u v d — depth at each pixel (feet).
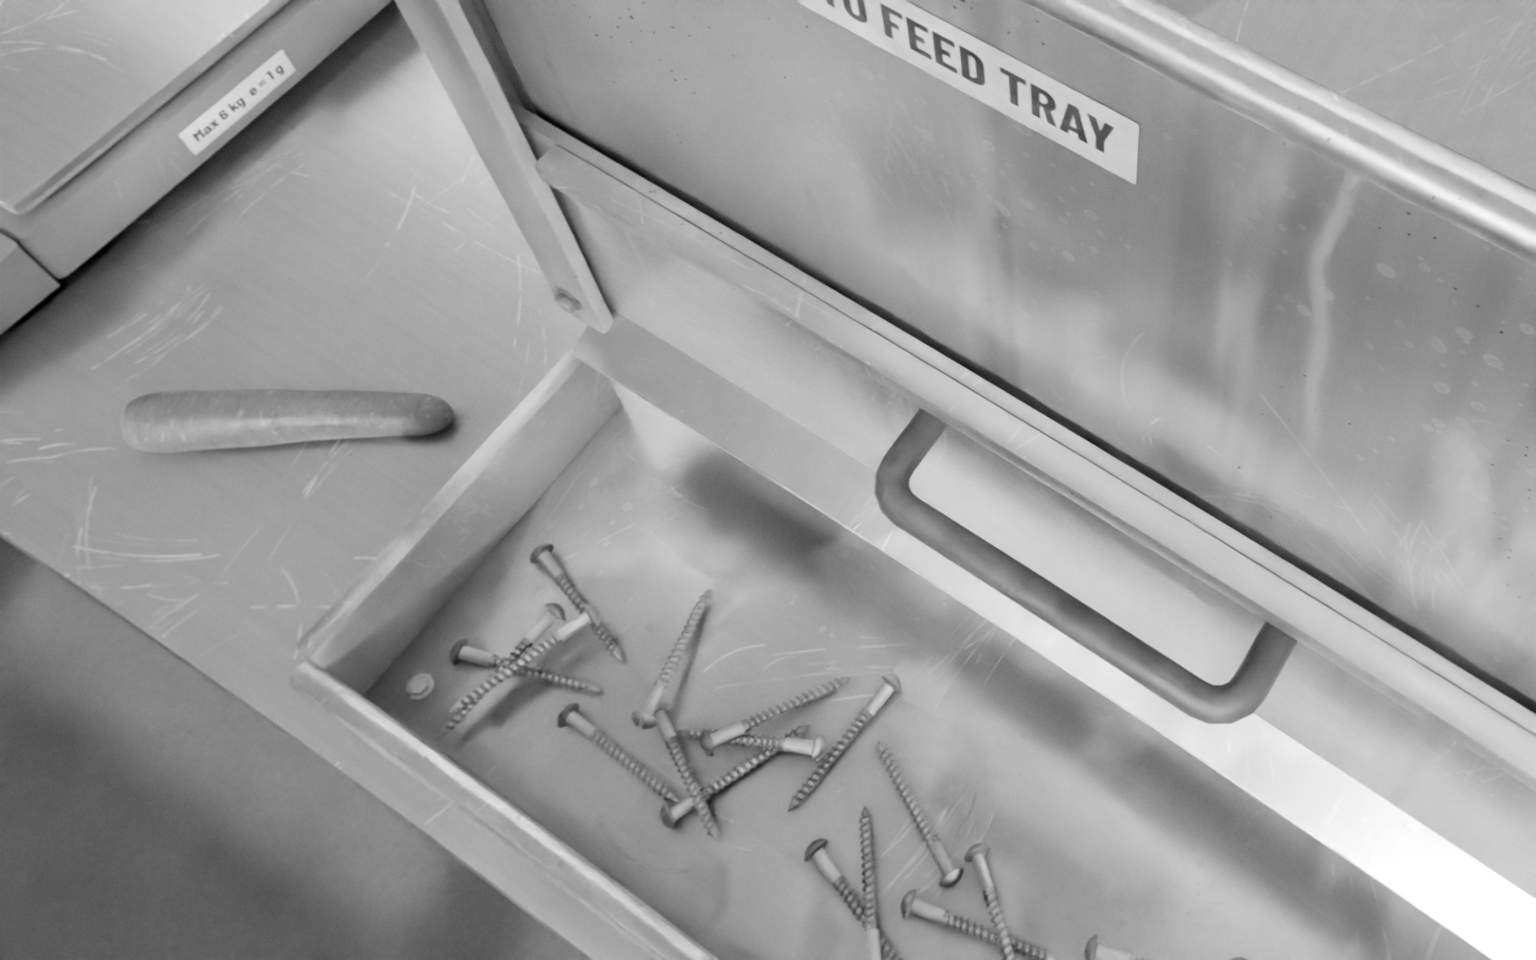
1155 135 1.503
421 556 2.646
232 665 2.773
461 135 3.313
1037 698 2.702
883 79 1.719
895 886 2.558
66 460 2.957
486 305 3.115
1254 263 1.570
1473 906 2.324
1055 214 1.725
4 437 2.980
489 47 2.281
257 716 5.674
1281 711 2.349
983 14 1.517
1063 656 2.504
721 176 2.169
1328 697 2.202
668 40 1.948
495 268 3.156
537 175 2.391
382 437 2.977
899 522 2.158
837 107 1.828
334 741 2.710
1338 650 1.954
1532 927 2.303
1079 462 2.072
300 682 2.561
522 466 2.773
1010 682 2.715
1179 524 2.031
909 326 2.187
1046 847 2.587
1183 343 1.776
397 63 3.402
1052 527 2.335
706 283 2.401
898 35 1.631
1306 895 2.557
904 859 2.577
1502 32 2.468
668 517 2.858
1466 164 1.295
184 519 2.901
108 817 5.523
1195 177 1.517
